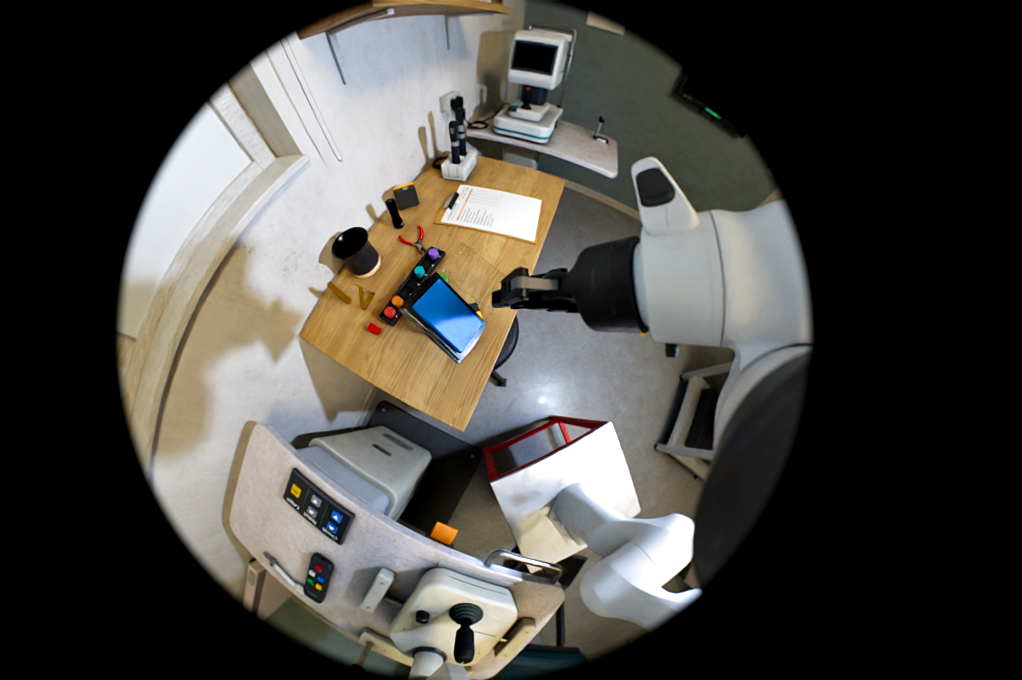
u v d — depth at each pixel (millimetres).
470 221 627
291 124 255
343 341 533
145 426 148
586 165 700
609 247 131
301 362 604
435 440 1103
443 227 630
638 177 99
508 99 1024
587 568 815
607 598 164
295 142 290
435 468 1056
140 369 181
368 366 511
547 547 479
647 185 96
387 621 244
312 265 513
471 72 592
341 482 467
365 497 461
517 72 498
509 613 214
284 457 371
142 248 147
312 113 276
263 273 380
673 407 1082
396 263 597
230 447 381
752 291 52
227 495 362
